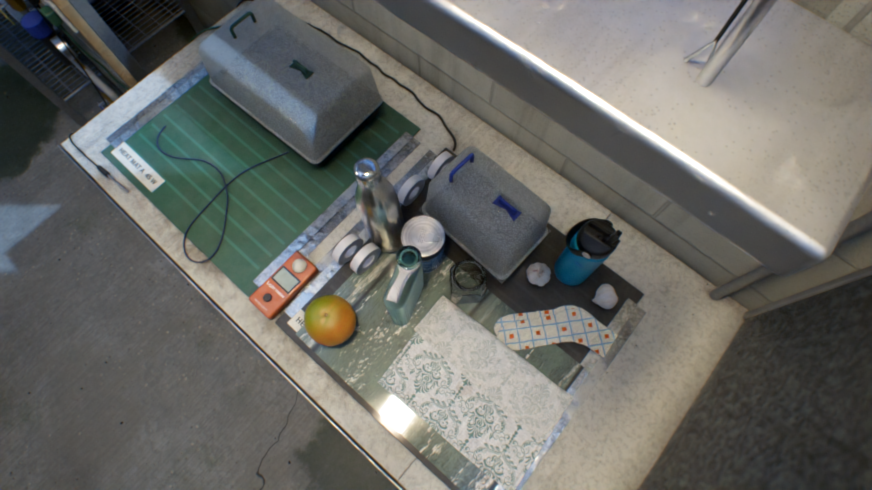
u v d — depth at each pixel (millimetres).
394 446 931
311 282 1051
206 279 1054
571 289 1040
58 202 2052
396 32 1191
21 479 1657
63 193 2068
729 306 1028
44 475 1662
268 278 1030
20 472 1665
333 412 954
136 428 1721
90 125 1202
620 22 262
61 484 1652
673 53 254
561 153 1097
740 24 210
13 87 2278
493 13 264
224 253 1072
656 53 254
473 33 265
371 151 1165
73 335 1843
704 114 240
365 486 1654
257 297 1013
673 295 1038
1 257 1961
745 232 235
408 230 971
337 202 1116
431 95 1229
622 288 1040
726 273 1006
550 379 971
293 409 1746
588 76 248
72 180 2091
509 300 1031
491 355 983
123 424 1726
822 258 215
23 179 2094
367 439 936
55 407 1746
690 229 982
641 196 1013
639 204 1038
